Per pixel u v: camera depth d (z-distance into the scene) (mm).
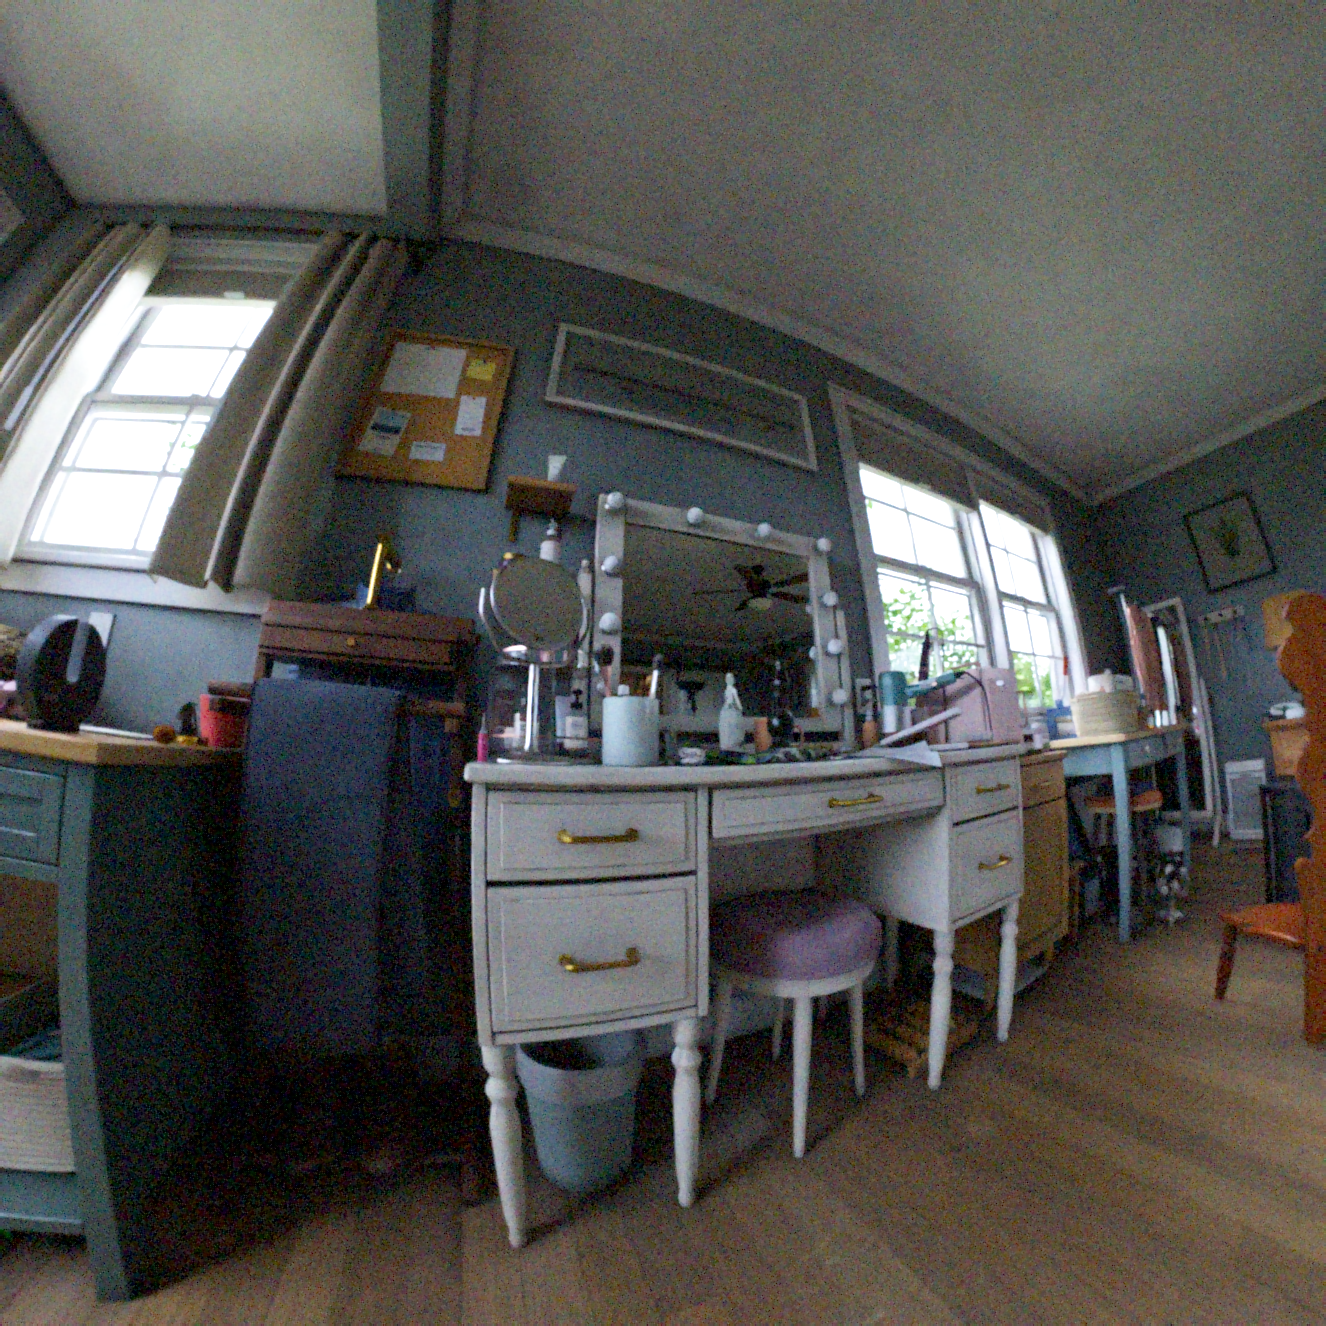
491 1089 434
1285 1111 294
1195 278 1087
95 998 254
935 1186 434
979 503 2042
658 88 880
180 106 599
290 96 698
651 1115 687
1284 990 531
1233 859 1366
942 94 801
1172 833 1659
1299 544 1498
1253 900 966
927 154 993
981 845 829
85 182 648
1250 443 1716
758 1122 656
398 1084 550
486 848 515
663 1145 601
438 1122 595
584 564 1096
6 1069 181
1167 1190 283
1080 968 987
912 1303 261
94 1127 200
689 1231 412
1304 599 531
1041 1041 727
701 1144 603
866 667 1444
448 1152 525
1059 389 1916
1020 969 1055
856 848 1032
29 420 529
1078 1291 213
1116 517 2662
